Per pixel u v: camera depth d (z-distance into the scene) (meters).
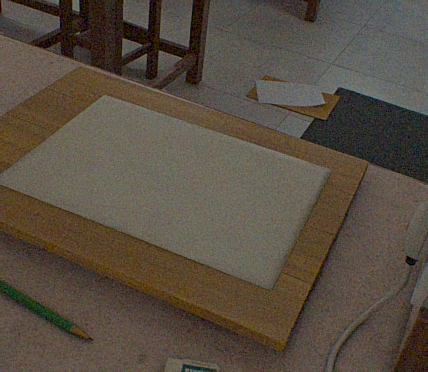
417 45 3.362
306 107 2.662
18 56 0.881
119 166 0.658
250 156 0.701
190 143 0.708
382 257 0.626
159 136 0.713
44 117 0.718
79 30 2.784
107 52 1.965
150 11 2.531
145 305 0.541
